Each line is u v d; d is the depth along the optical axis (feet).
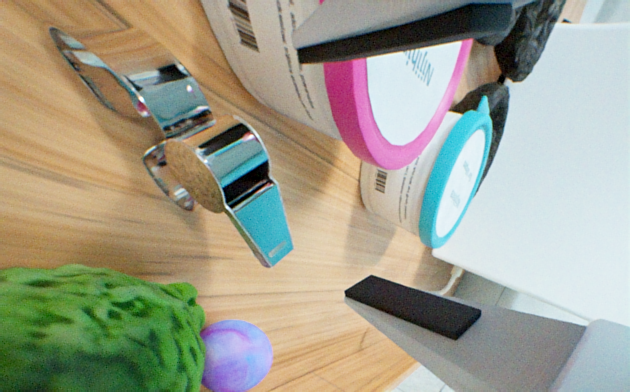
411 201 0.692
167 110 0.292
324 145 0.592
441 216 0.730
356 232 0.834
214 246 0.486
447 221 0.792
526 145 1.185
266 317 0.671
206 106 0.316
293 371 0.879
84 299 0.264
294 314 0.756
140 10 0.323
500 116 1.042
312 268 0.734
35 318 0.250
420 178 0.659
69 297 0.261
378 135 0.376
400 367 1.261
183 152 0.290
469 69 0.979
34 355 0.241
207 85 0.378
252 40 0.336
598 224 1.144
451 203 0.752
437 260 1.711
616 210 1.119
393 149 0.419
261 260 0.379
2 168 0.297
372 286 0.272
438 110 0.478
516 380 0.186
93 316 0.262
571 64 1.104
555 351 0.202
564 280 1.210
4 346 0.238
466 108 0.887
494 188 1.247
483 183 1.258
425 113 0.447
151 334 0.285
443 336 0.222
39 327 0.248
